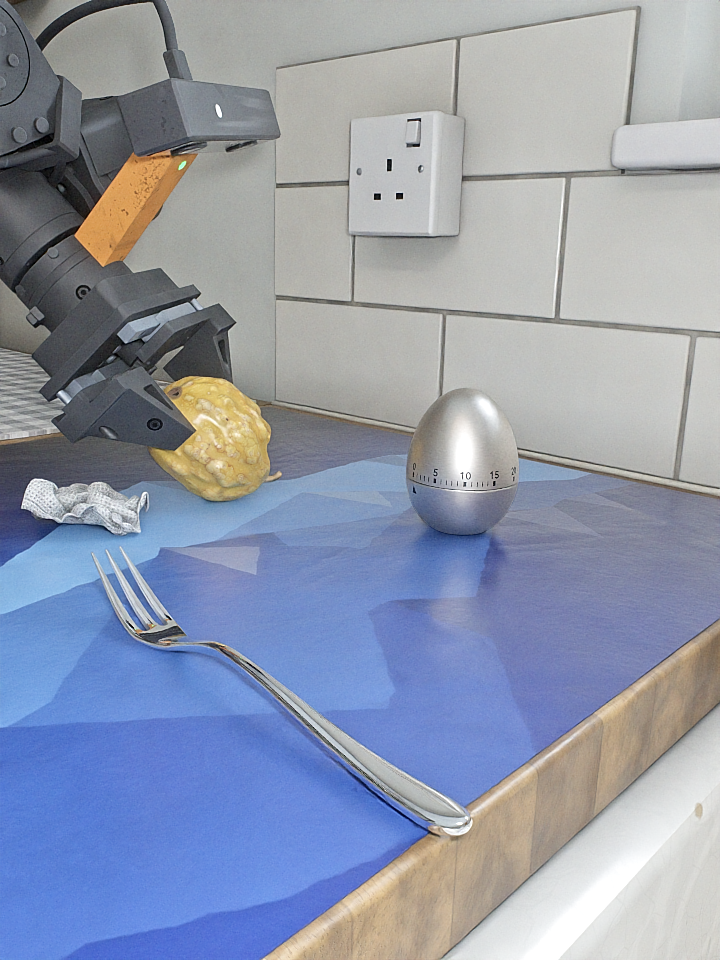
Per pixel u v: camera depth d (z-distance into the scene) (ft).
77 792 0.778
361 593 1.247
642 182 1.838
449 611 1.194
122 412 1.474
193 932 0.624
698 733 1.172
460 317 2.213
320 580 1.292
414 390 2.354
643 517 1.648
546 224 2.004
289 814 0.756
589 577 1.335
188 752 0.845
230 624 1.132
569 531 1.550
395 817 0.754
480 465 1.425
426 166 2.058
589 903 0.865
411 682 0.994
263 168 2.643
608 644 1.106
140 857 0.698
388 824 0.745
